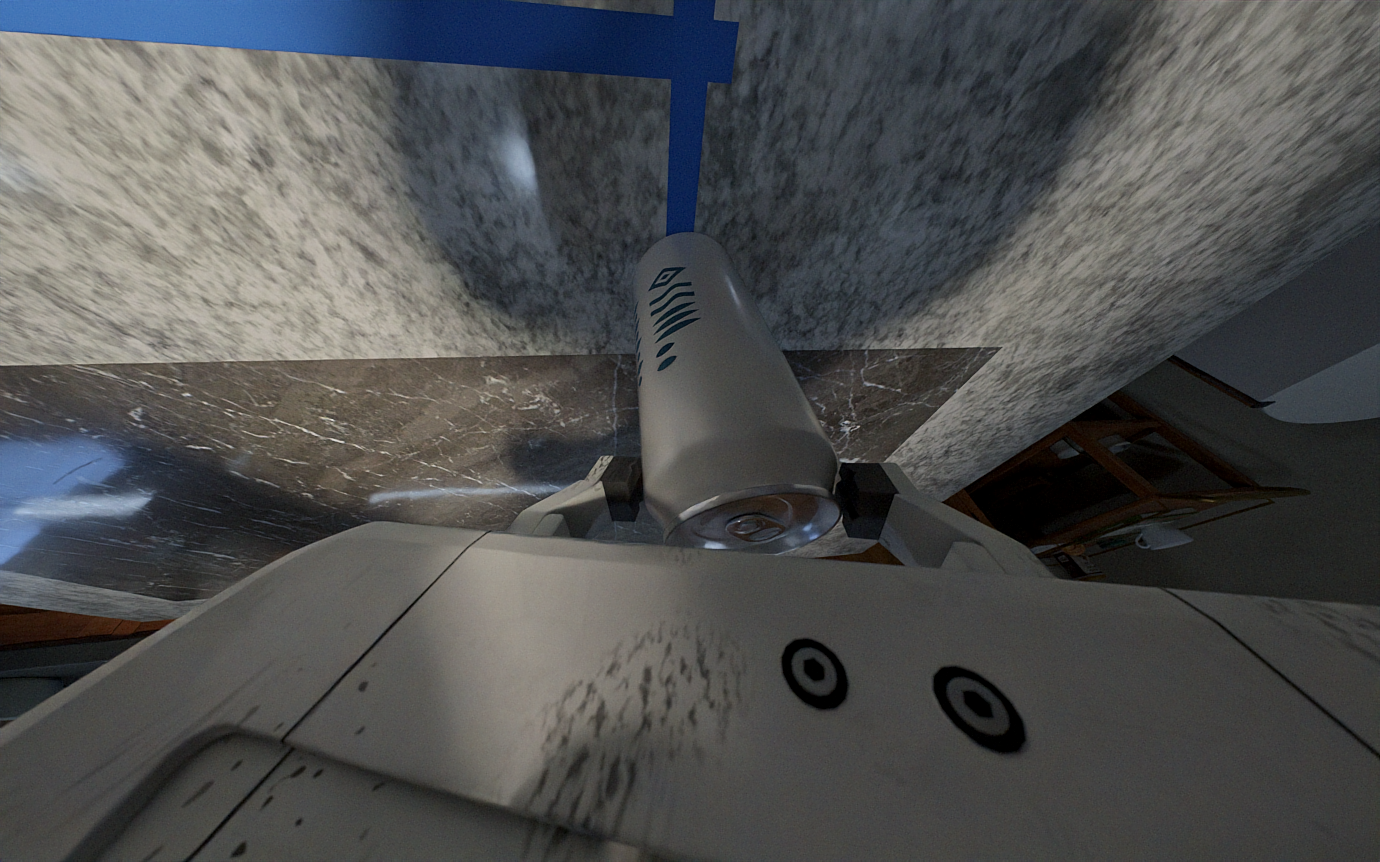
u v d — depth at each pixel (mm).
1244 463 1075
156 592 485
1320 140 173
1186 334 282
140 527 343
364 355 213
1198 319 269
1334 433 935
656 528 497
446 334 208
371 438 274
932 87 141
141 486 291
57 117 121
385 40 116
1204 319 270
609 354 232
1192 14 132
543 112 134
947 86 141
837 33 126
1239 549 1091
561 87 129
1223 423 1110
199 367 206
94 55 112
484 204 156
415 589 59
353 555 67
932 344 259
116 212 144
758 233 180
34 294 166
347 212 153
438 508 378
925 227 187
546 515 85
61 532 335
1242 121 163
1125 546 1302
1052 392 329
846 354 256
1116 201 187
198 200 144
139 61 114
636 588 54
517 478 346
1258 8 132
